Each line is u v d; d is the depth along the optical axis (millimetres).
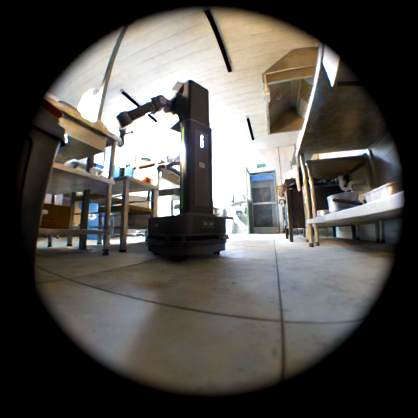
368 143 1245
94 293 414
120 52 2307
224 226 1091
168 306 363
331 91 760
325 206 1930
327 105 868
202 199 1059
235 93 3352
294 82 2437
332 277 517
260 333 253
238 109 3851
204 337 249
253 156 5956
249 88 3209
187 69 2762
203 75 2902
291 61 1856
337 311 293
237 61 2608
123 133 1345
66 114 859
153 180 1916
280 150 5653
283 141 5315
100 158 4119
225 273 652
